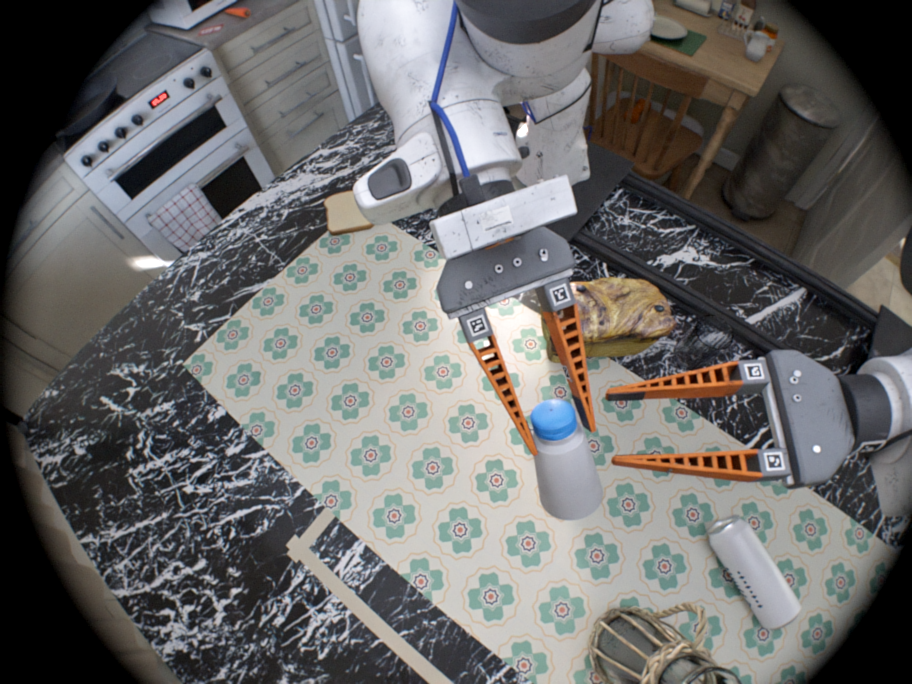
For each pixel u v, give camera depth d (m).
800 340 0.747
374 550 0.608
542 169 0.829
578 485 0.355
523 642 0.551
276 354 0.753
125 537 0.615
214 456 0.675
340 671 0.539
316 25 1.517
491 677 0.535
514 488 0.644
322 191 0.934
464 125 0.273
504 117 0.296
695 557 0.592
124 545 0.609
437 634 0.561
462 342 0.756
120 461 0.671
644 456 0.317
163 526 0.624
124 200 1.270
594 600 0.572
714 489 0.634
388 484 0.650
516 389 0.714
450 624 0.566
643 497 0.633
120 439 0.688
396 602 0.580
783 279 0.808
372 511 0.633
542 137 0.770
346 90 1.786
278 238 0.876
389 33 0.268
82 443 0.684
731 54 1.386
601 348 0.701
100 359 0.760
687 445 0.666
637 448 0.666
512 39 0.229
